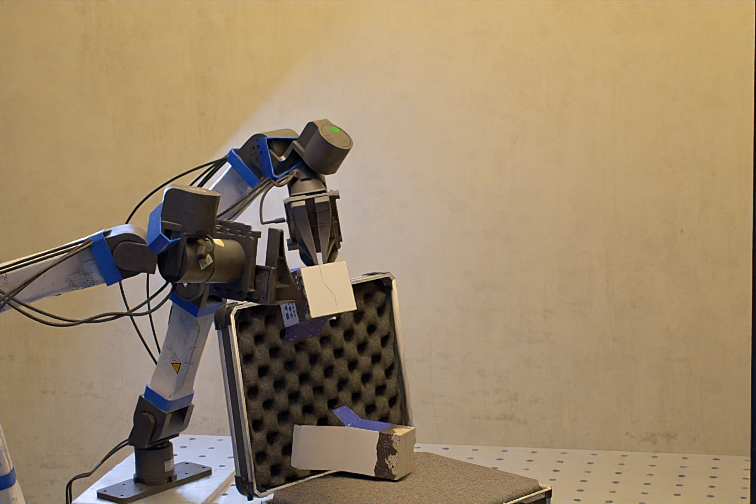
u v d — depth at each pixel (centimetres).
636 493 297.1
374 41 337.8
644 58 327.6
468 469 286.0
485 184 338.1
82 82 351.8
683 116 327.9
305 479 282.9
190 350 292.1
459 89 335.9
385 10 336.3
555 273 338.2
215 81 345.9
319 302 251.3
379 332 296.0
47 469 368.1
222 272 241.2
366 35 337.9
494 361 343.7
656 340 336.3
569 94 331.7
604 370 339.4
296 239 270.7
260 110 345.0
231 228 246.4
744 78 324.4
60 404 364.9
